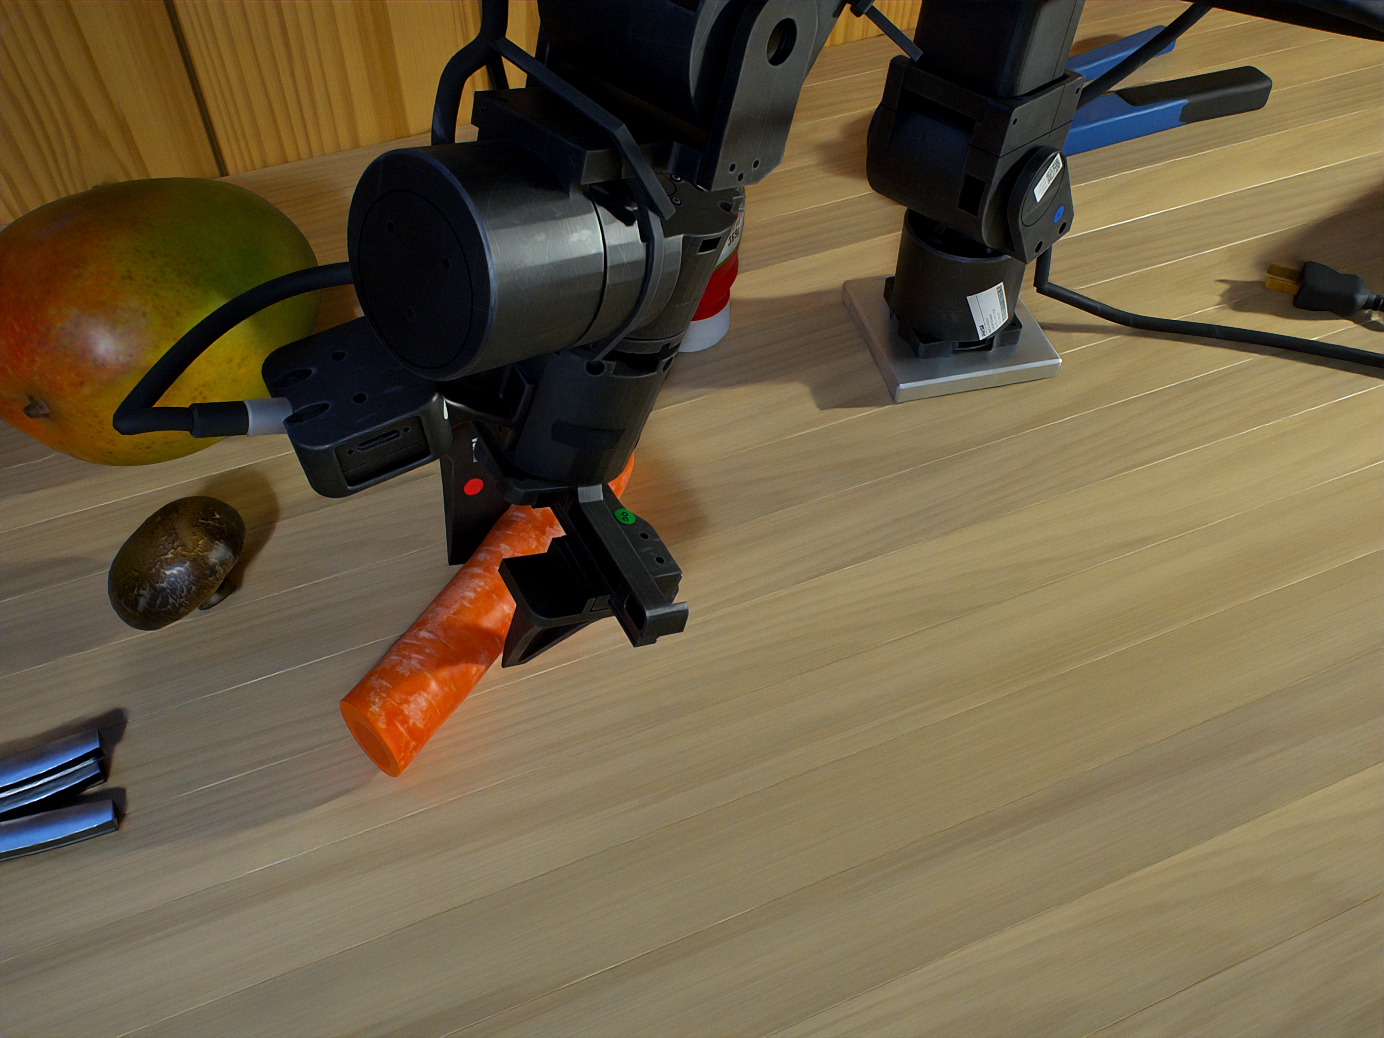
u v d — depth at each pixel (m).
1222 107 0.765
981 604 0.519
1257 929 0.425
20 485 0.563
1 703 0.485
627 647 0.504
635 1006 0.407
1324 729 0.478
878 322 0.623
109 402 0.499
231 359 0.518
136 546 0.486
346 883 0.435
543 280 0.325
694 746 0.473
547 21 0.353
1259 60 0.826
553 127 0.333
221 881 0.436
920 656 0.501
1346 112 0.782
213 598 0.507
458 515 0.499
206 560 0.483
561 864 0.440
